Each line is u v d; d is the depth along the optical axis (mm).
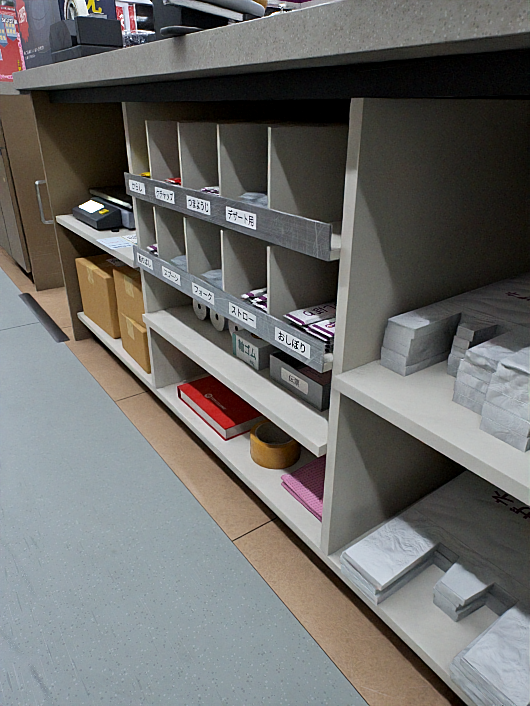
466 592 659
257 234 676
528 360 482
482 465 476
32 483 1069
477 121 611
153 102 986
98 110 1505
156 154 901
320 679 705
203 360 928
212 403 1113
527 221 761
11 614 794
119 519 976
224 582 847
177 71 665
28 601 815
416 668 719
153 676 708
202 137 812
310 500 862
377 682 702
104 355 1621
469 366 544
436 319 618
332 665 722
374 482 775
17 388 1430
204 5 638
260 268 823
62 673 712
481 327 596
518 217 743
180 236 985
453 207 644
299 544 921
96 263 1538
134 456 1152
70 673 712
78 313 1680
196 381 1202
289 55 488
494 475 467
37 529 953
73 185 1538
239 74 701
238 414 1073
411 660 730
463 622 674
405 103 533
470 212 669
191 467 1117
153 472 1101
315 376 860
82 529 953
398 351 623
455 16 348
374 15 400
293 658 731
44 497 1031
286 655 735
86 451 1168
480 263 728
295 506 868
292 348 675
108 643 751
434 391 590
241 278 808
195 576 858
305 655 735
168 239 973
